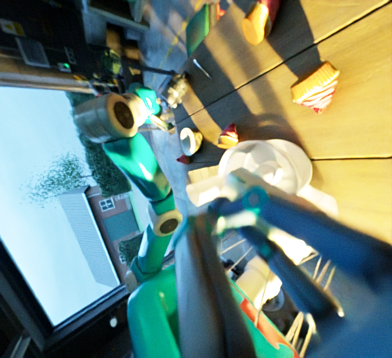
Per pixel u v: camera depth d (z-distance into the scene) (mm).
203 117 541
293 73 284
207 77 470
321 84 219
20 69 1891
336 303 60
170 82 521
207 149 575
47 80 2118
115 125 195
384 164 223
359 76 219
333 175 277
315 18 240
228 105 433
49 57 2036
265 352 286
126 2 1992
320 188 300
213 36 409
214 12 745
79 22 2155
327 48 238
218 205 84
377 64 204
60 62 2107
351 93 231
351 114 237
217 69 429
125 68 1179
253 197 66
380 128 217
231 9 348
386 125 212
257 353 290
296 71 279
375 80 209
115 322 2916
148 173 270
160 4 1722
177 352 279
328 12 227
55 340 2446
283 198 56
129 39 2483
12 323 2074
